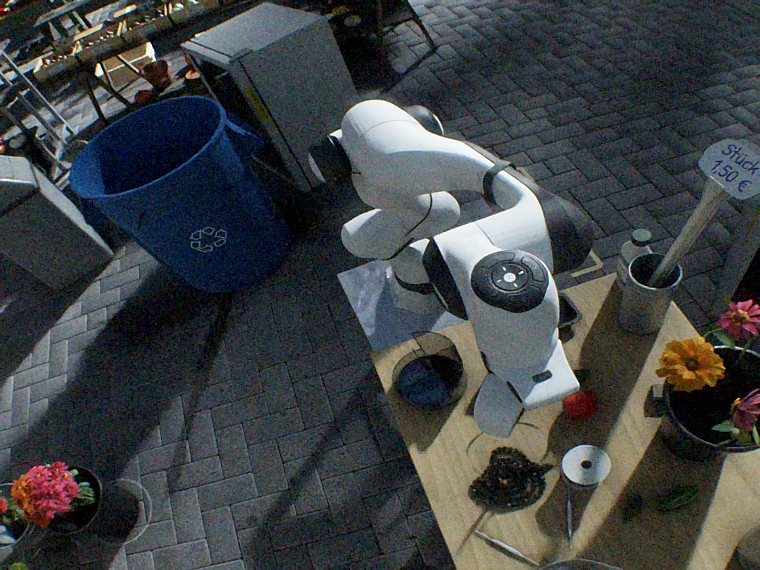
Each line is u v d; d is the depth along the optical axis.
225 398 2.087
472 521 0.952
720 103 2.429
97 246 2.615
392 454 1.811
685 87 2.550
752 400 0.611
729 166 0.760
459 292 0.566
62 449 2.113
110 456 2.045
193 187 1.823
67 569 1.790
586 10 3.190
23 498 1.528
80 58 2.625
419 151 0.689
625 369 1.053
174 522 1.831
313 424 1.941
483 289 0.508
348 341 2.111
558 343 0.607
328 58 2.183
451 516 0.967
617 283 1.162
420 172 0.701
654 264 0.993
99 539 1.840
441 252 0.585
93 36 2.723
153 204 1.805
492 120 2.692
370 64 3.271
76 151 3.122
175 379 2.193
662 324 1.088
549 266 0.589
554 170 2.391
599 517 0.903
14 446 2.182
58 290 2.660
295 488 1.814
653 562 0.832
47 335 2.525
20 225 2.291
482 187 0.692
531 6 3.345
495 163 0.664
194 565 1.716
